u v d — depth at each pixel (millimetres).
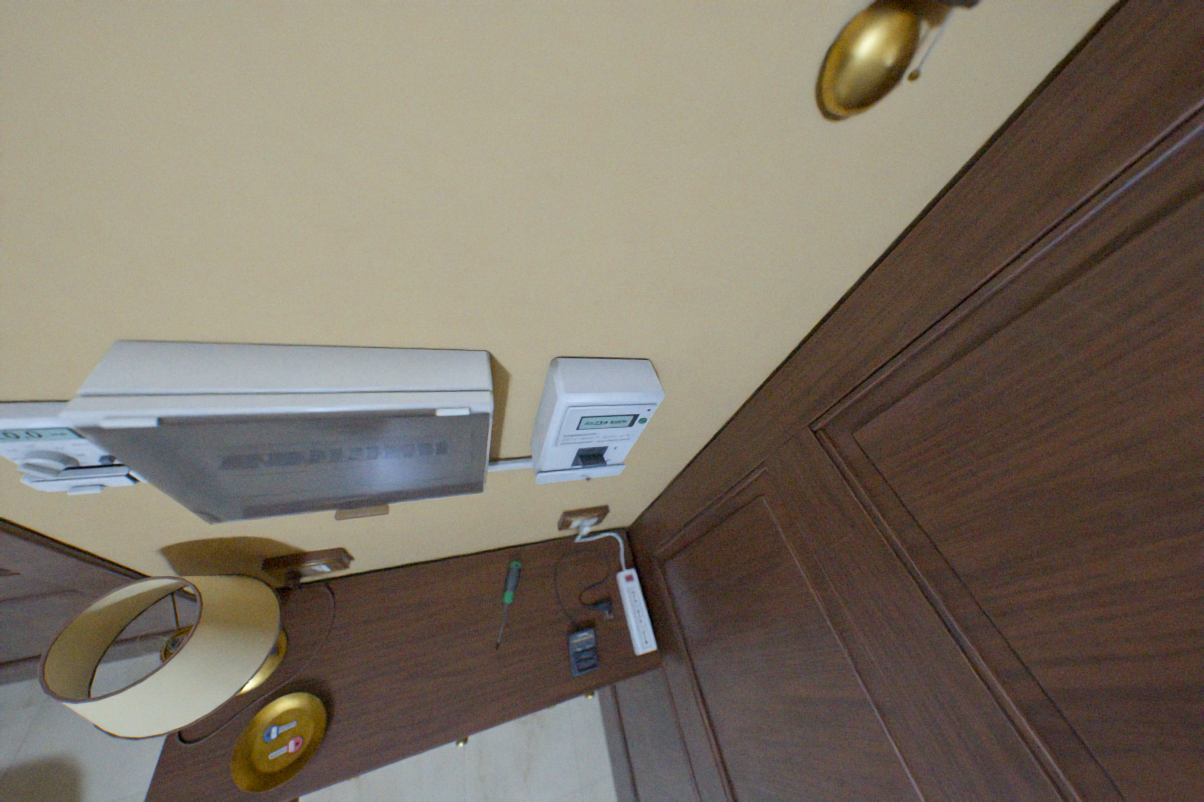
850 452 527
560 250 357
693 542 891
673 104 283
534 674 877
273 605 650
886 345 468
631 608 1003
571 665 903
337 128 244
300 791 670
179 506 521
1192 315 275
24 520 463
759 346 576
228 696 574
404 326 380
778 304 507
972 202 387
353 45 217
